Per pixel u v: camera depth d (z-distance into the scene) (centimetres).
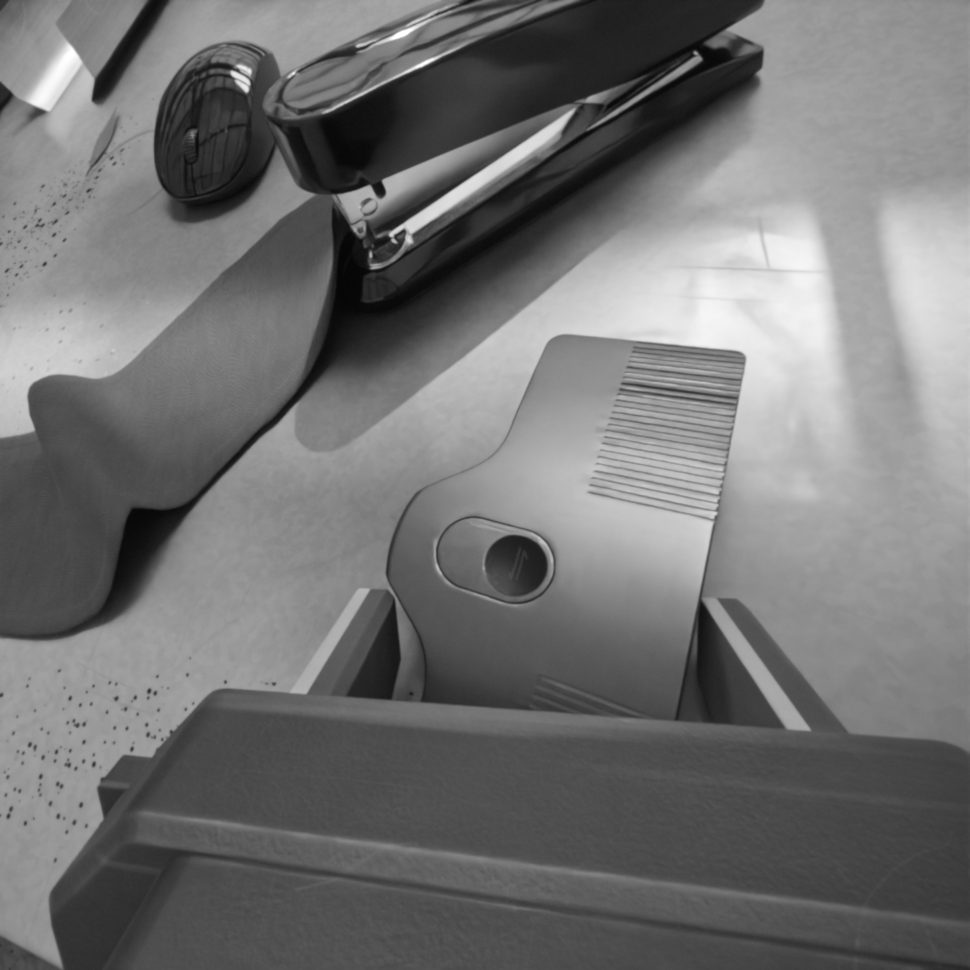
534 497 14.3
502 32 17.3
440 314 22.0
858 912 5.3
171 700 19.0
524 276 21.3
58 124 42.8
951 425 14.6
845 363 16.0
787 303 17.4
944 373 15.1
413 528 15.0
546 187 21.5
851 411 15.5
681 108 21.1
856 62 20.2
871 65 20.0
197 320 26.7
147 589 21.3
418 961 5.5
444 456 19.3
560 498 14.1
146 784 7.6
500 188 21.8
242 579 20.0
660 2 18.6
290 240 26.8
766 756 6.9
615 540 13.2
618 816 6.4
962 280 15.9
